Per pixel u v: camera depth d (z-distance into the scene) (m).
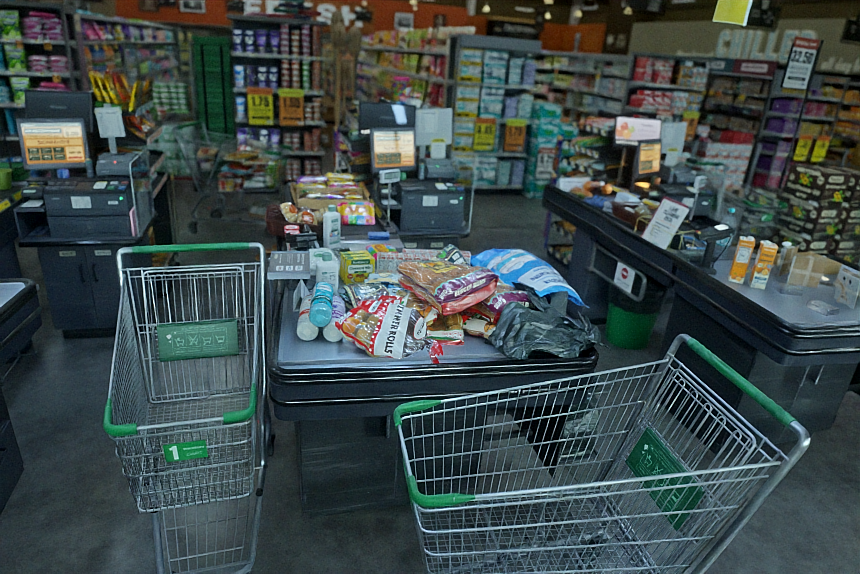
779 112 8.894
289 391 1.699
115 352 1.710
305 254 2.142
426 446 2.223
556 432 2.233
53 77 5.882
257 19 6.186
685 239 3.402
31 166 3.190
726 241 3.078
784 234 4.965
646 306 3.701
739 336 2.552
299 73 6.597
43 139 3.187
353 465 2.162
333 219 2.715
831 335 2.281
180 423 1.475
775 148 8.916
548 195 4.427
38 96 3.293
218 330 2.252
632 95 8.169
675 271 3.042
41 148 3.192
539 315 1.940
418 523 1.361
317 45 6.506
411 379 1.762
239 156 5.120
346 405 1.766
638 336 3.823
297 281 2.310
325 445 2.087
